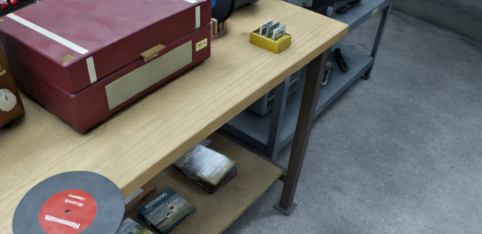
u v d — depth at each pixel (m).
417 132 1.914
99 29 0.666
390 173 1.720
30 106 0.770
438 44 2.570
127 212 1.325
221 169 1.397
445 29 2.744
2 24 0.699
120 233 1.234
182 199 1.337
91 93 0.659
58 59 0.601
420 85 2.204
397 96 2.120
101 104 0.691
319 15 1.048
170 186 1.402
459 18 2.642
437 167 1.748
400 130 1.921
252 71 0.844
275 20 1.017
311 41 0.942
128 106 0.762
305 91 1.174
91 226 0.572
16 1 1.134
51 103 0.710
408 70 2.313
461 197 1.624
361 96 2.108
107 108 0.708
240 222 1.547
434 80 2.248
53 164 0.659
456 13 2.636
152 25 0.681
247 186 1.401
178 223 1.292
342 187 1.665
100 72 0.650
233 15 1.033
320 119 1.966
